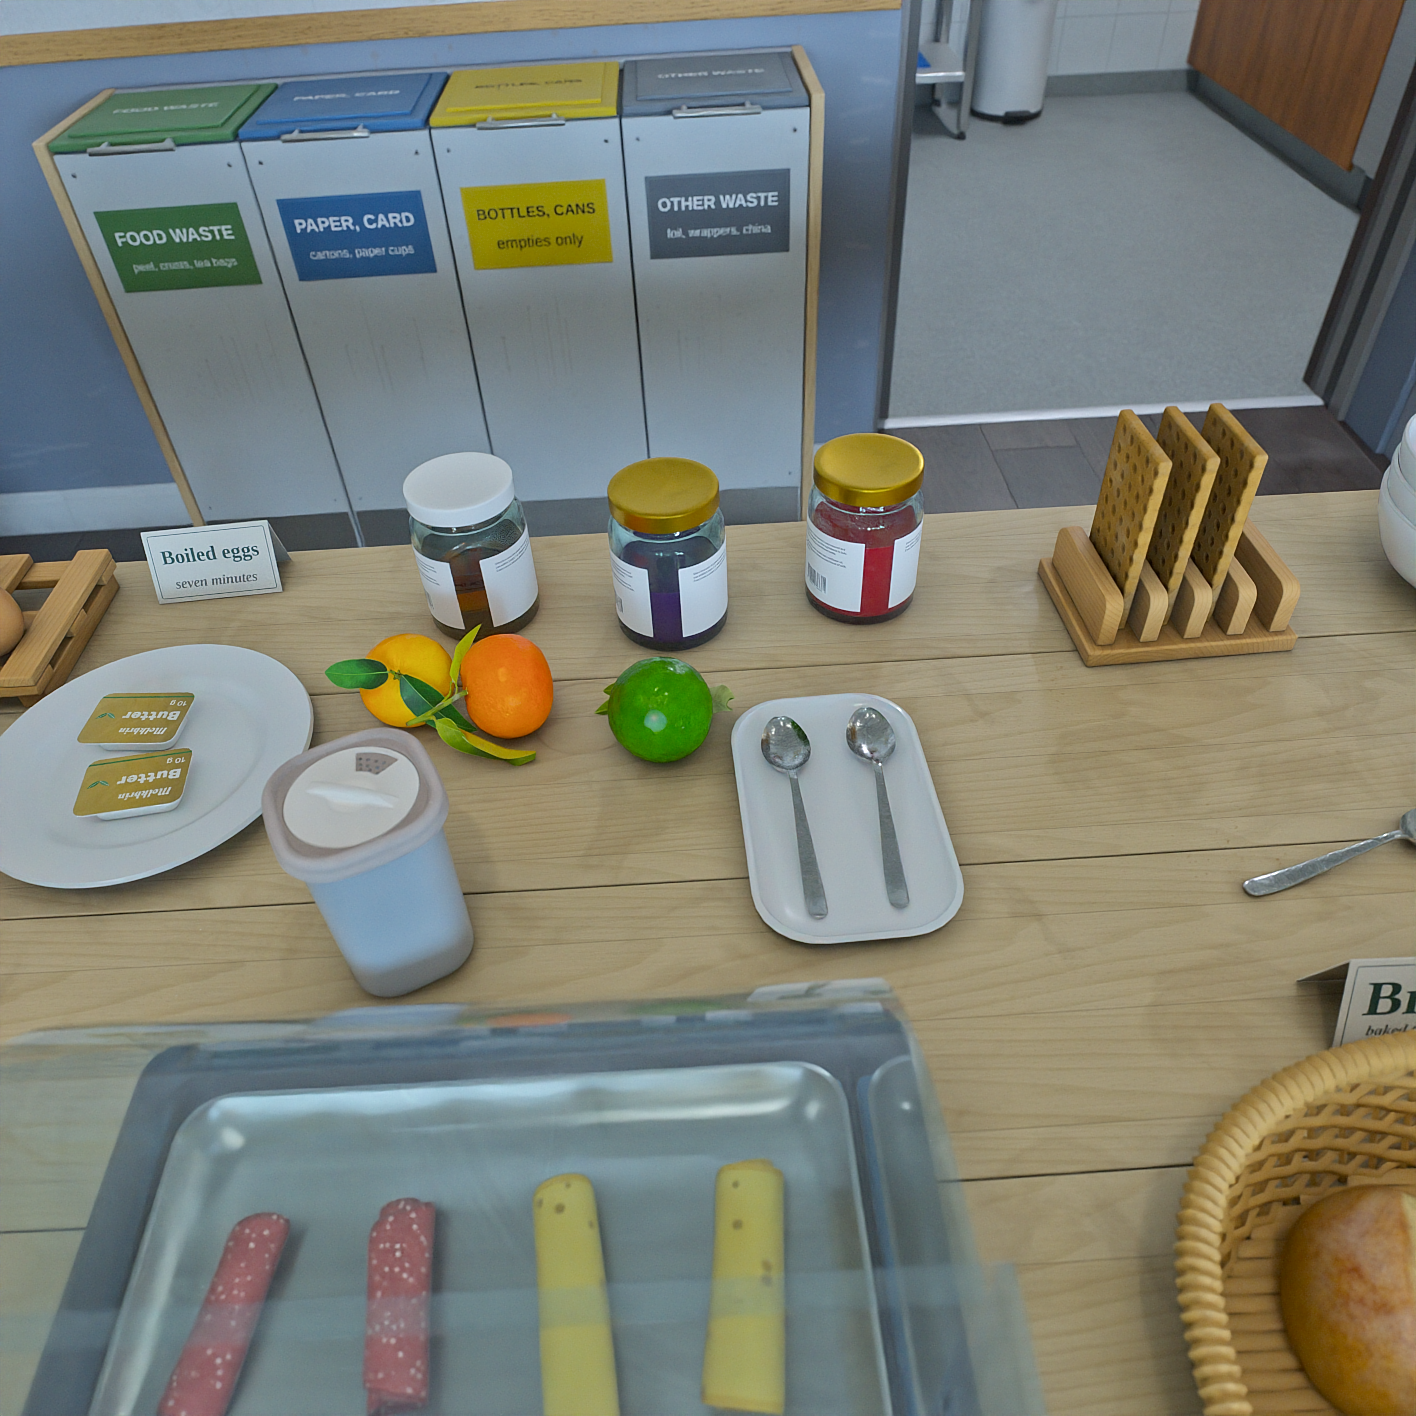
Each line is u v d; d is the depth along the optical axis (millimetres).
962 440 2357
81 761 626
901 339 2725
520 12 1640
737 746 605
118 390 2044
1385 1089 458
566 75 1586
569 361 1728
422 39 1667
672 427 1817
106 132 1486
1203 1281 345
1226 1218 394
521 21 1648
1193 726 619
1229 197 3364
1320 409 2396
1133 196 3399
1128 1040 480
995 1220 426
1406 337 2133
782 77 1528
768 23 1673
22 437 2102
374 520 1917
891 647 680
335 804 453
